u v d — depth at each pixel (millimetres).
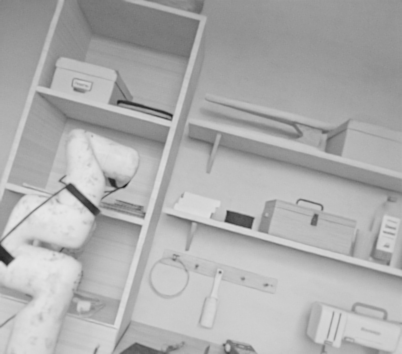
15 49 1734
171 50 1678
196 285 1654
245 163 1697
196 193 1685
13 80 1723
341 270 1661
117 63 1704
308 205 1683
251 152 1686
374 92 1724
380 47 1740
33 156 1461
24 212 809
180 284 1654
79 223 823
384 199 1686
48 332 783
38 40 1738
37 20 1745
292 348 1634
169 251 1649
